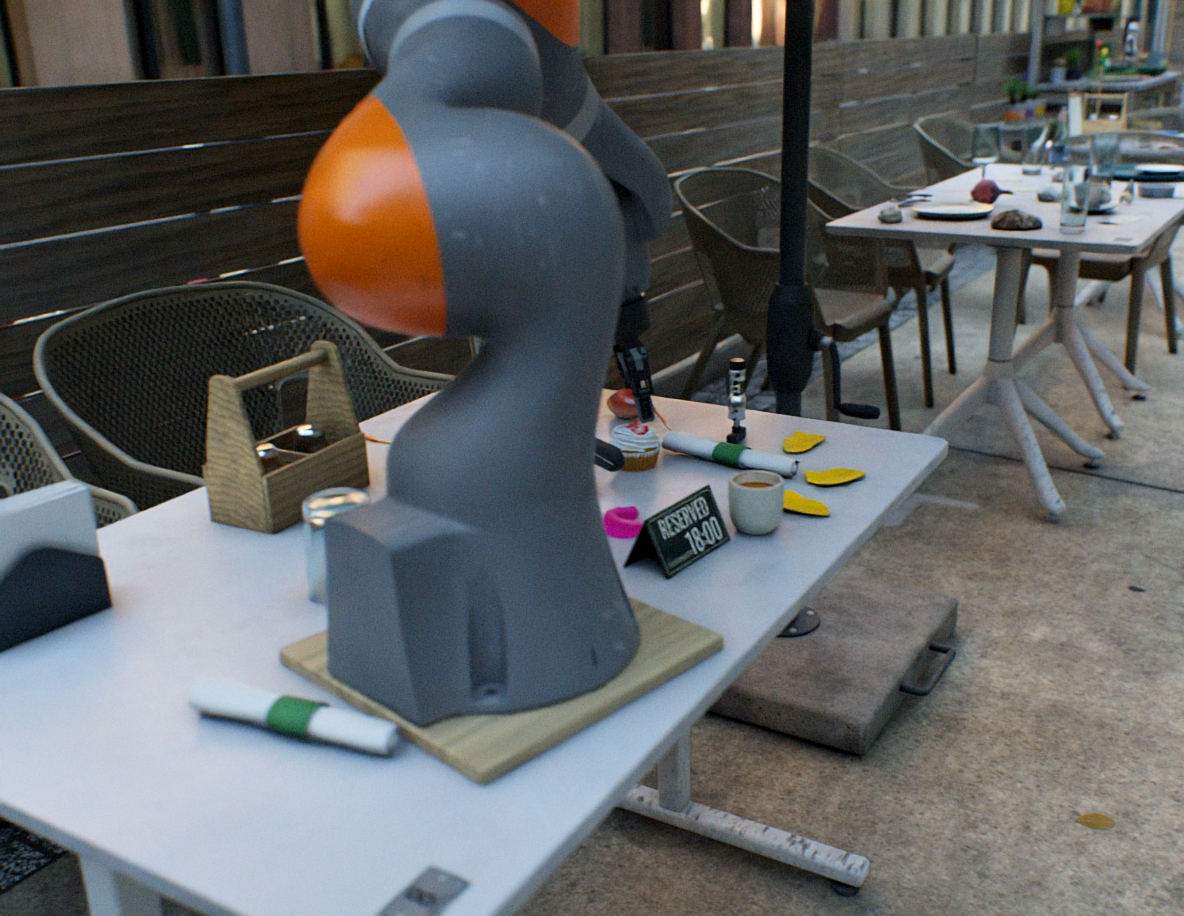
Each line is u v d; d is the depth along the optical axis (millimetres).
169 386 2023
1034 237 2781
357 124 893
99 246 2154
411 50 988
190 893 774
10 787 882
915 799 1996
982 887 1789
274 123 2452
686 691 988
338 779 882
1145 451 3572
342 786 874
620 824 1951
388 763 900
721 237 3250
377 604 908
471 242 842
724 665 1027
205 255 2357
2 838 1946
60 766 906
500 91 998
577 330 894
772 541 1272
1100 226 2908
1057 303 3858
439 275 851
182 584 1204
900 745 2146
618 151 1409
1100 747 2126
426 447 924
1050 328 3866
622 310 1571
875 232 2960
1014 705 2263
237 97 2362
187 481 1631
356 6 1158
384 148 855
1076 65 7543
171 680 1024
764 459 1454
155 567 1244
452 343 3059
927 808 1972
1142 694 2290
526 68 1022
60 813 851
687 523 1231
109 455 1701
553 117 1311
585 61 3371
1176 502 3192
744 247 3227
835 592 2544
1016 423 3184
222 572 1229
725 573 1200
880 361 4590
